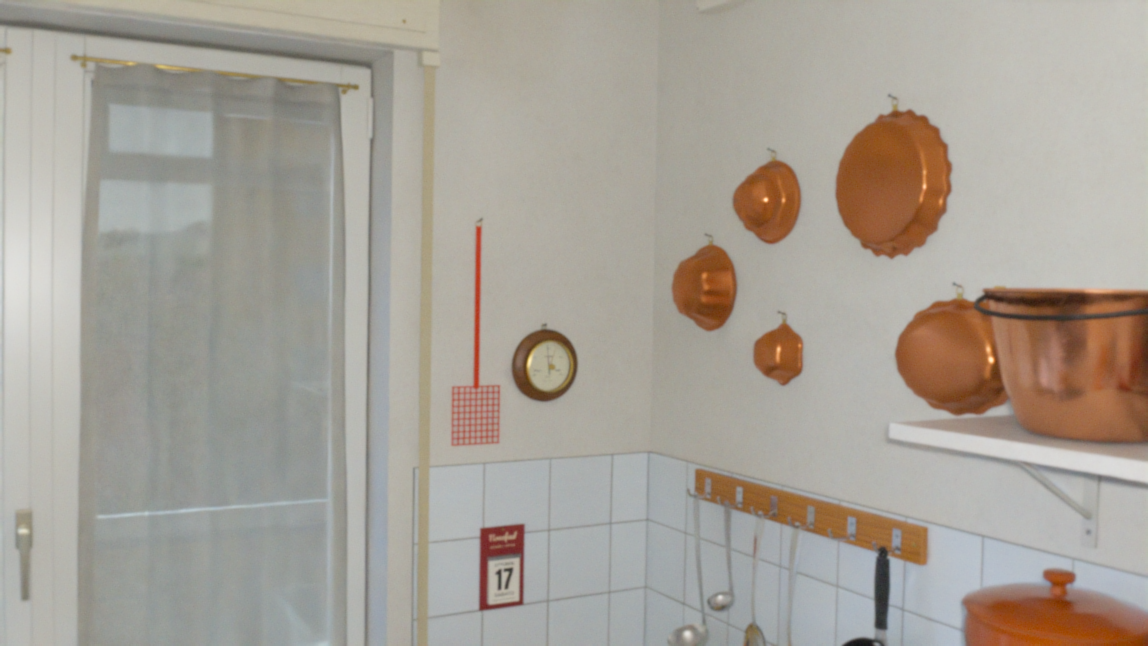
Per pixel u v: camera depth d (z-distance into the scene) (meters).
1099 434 1.143
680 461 2.207
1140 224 1.326
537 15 2.150
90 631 1.851
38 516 1.824
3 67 1.789
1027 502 1.473
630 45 2.261
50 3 1.689
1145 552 1.318
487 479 2.123
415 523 2.052
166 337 1.934
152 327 1.905
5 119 1.789
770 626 1.950
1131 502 1.335
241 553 2.014
